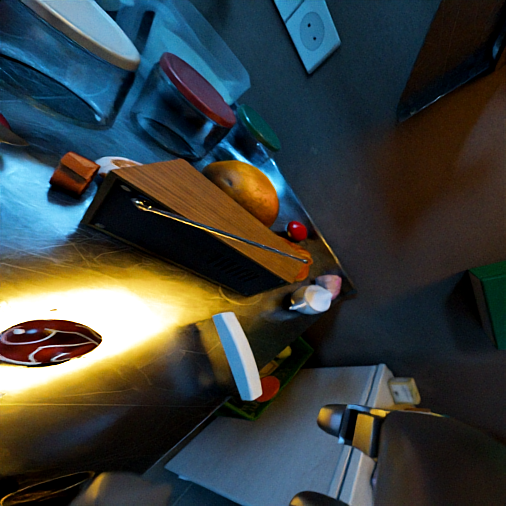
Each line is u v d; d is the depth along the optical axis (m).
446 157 0.393
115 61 0.175
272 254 0.269
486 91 0.327
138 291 0.217
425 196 0.445
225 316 0.215
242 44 0.363
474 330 0.657
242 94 0.410
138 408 0.190
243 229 0.239
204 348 0.254
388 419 0.071
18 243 0.162
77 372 0.167
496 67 0.303
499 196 0.412
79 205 0.199
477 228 0.460
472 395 0.903
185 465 0.649
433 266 0.548
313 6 0.311
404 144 0.396
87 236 0.197
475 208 0.436
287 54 0.357
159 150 0.285
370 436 0.087
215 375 0.252
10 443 0.135
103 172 0.207
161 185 0.174
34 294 0.161
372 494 0.472
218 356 0.242
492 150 0.370
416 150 0.398
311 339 0.940
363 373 0.799
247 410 0.636
